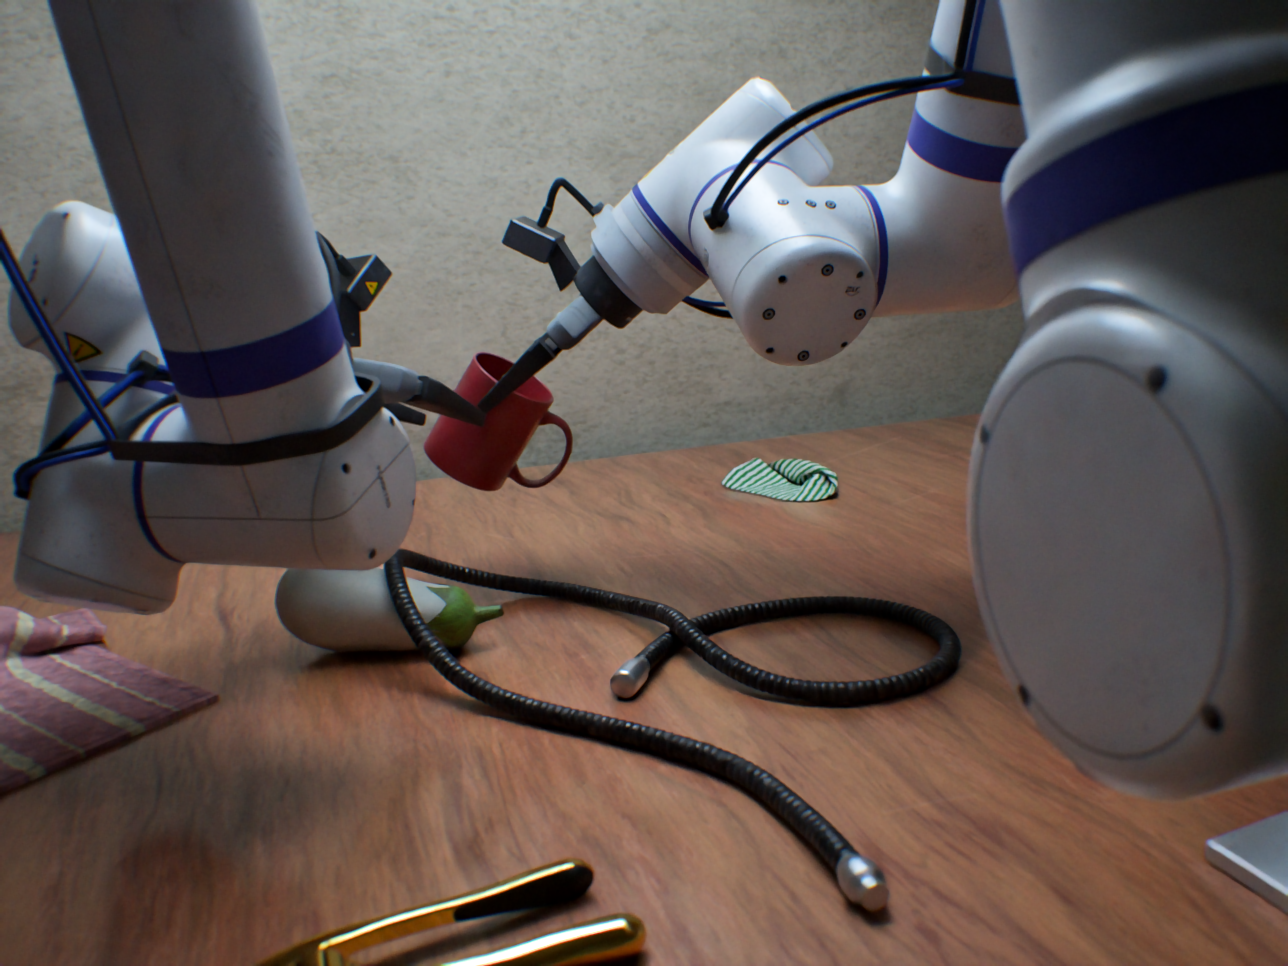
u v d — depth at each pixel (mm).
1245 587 264
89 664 812
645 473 1401
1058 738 352
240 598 972
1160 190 305
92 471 613
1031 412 348
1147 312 302
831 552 1032
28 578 608
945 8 691
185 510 597
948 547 1029
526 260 1477
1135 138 310
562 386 1533
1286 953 433
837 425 1718
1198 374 278
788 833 557
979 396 1813
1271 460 262
